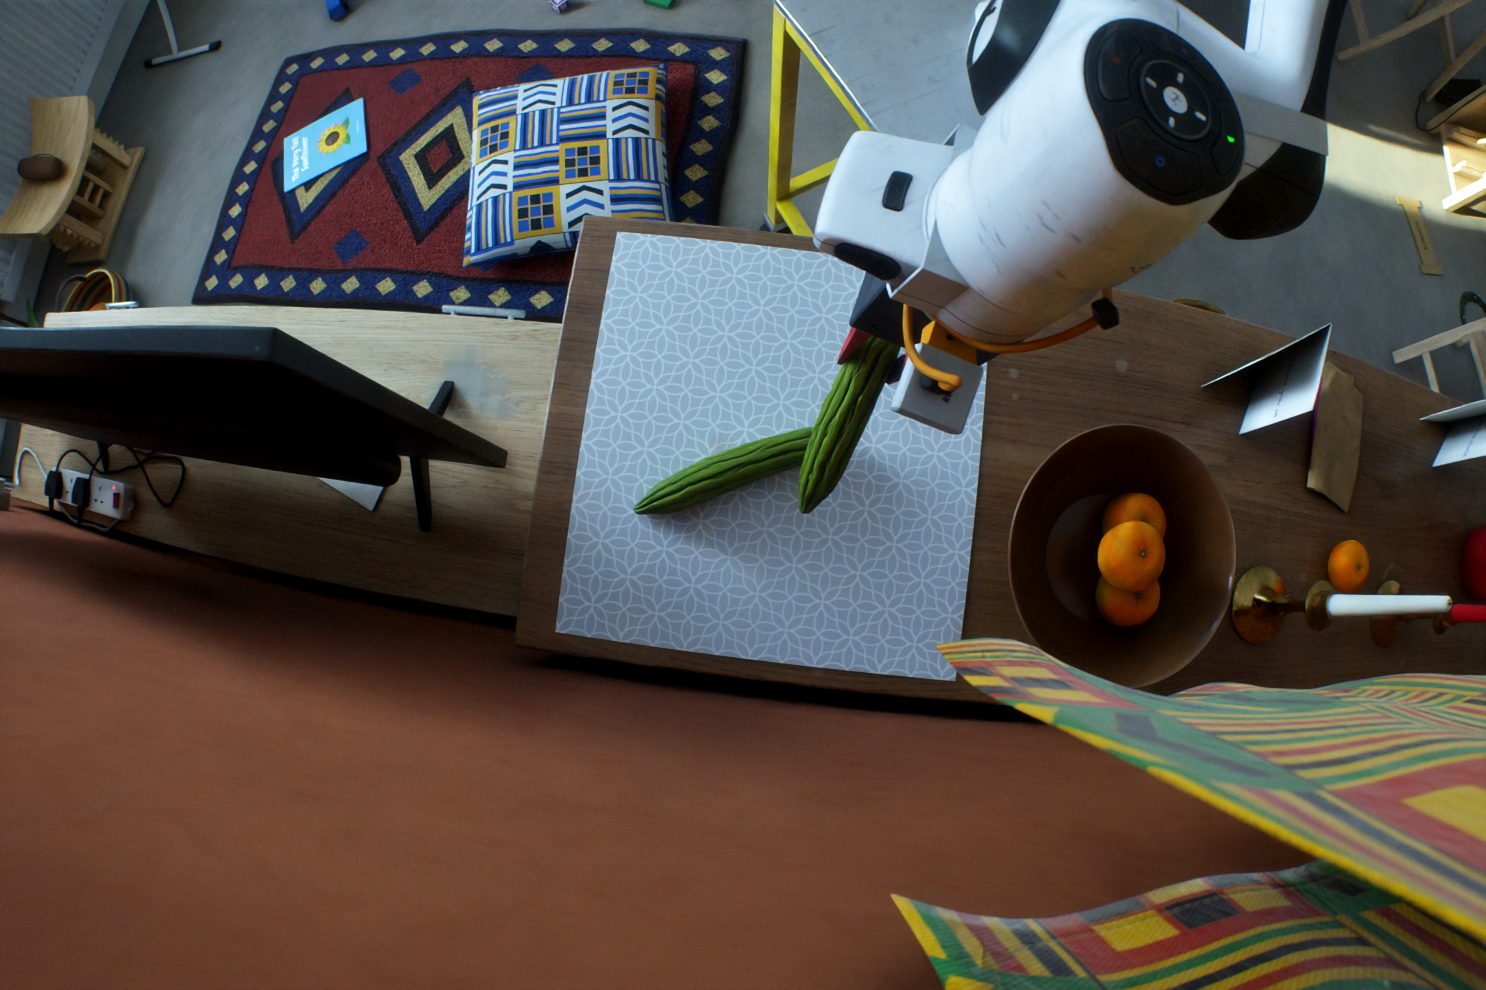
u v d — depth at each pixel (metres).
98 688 0.293
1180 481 0.717
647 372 0.781
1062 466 0.716
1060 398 0.779
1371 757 0.135
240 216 1.638
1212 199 0.230
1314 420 0.767
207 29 1.733
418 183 1.640
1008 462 0.773
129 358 0.482
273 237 1.632
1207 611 0.692
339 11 1.675
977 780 0.491
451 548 1.065
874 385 0.604
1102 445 0.714
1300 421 0.778
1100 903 0.268
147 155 1.683
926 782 0.477
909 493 0.769
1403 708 0.210
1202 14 1.716
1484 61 1.735
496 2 1.702
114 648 0.384
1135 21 0.220
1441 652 0.746
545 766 0.407
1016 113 0.259
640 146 1.532
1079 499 0.753
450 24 1.696
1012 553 0.689
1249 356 0.785
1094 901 0.271
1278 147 0.274
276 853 0.209
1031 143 0.252
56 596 0.455
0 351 0.474
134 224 1.657
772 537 0.765
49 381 0.647
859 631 0.756
